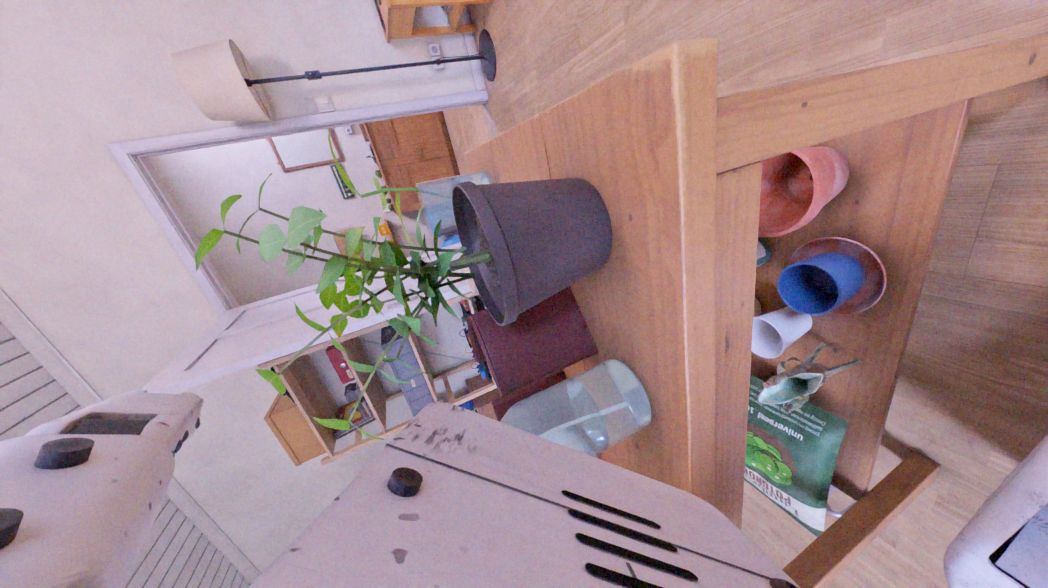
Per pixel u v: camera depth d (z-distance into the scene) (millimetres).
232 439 2314
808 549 636
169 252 1912
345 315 204
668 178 180
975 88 324
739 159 221
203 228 3465
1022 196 518
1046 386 559
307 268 3945
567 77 1458
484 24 2024
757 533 1342
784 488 781
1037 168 498
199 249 148
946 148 444
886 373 591
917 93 285
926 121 451
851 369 640
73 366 1881
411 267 223
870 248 552
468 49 2229
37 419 1689
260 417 2348
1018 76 354
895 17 572
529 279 216
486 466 58
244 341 1604
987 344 604
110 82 1649
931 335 668
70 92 1607
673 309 213
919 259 503
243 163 3451
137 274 1883
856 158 529
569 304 340
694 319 210
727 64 843
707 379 234
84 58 1596
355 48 1997
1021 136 501
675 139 168
